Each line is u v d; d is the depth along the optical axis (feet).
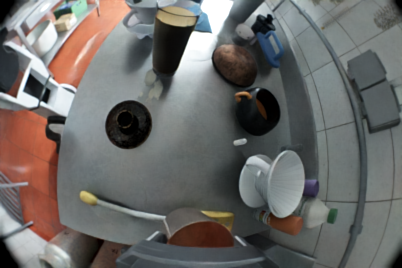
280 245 0.935
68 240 1.088
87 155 0.551
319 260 0.473
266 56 1.174
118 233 0.511
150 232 0.589
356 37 0.422
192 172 0.772
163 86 0.817
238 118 0.918
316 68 0.977
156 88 0.794
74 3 1.559
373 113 0.362
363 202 0.330
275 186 0.753
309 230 0.748
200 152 0.818
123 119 0.619
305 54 1.099
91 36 3.048
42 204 1.392
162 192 0.680
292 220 0.541
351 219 0.416
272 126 0.844
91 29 3.058
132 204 0.598
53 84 0.737
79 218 0.427
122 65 0.731
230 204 0.815
